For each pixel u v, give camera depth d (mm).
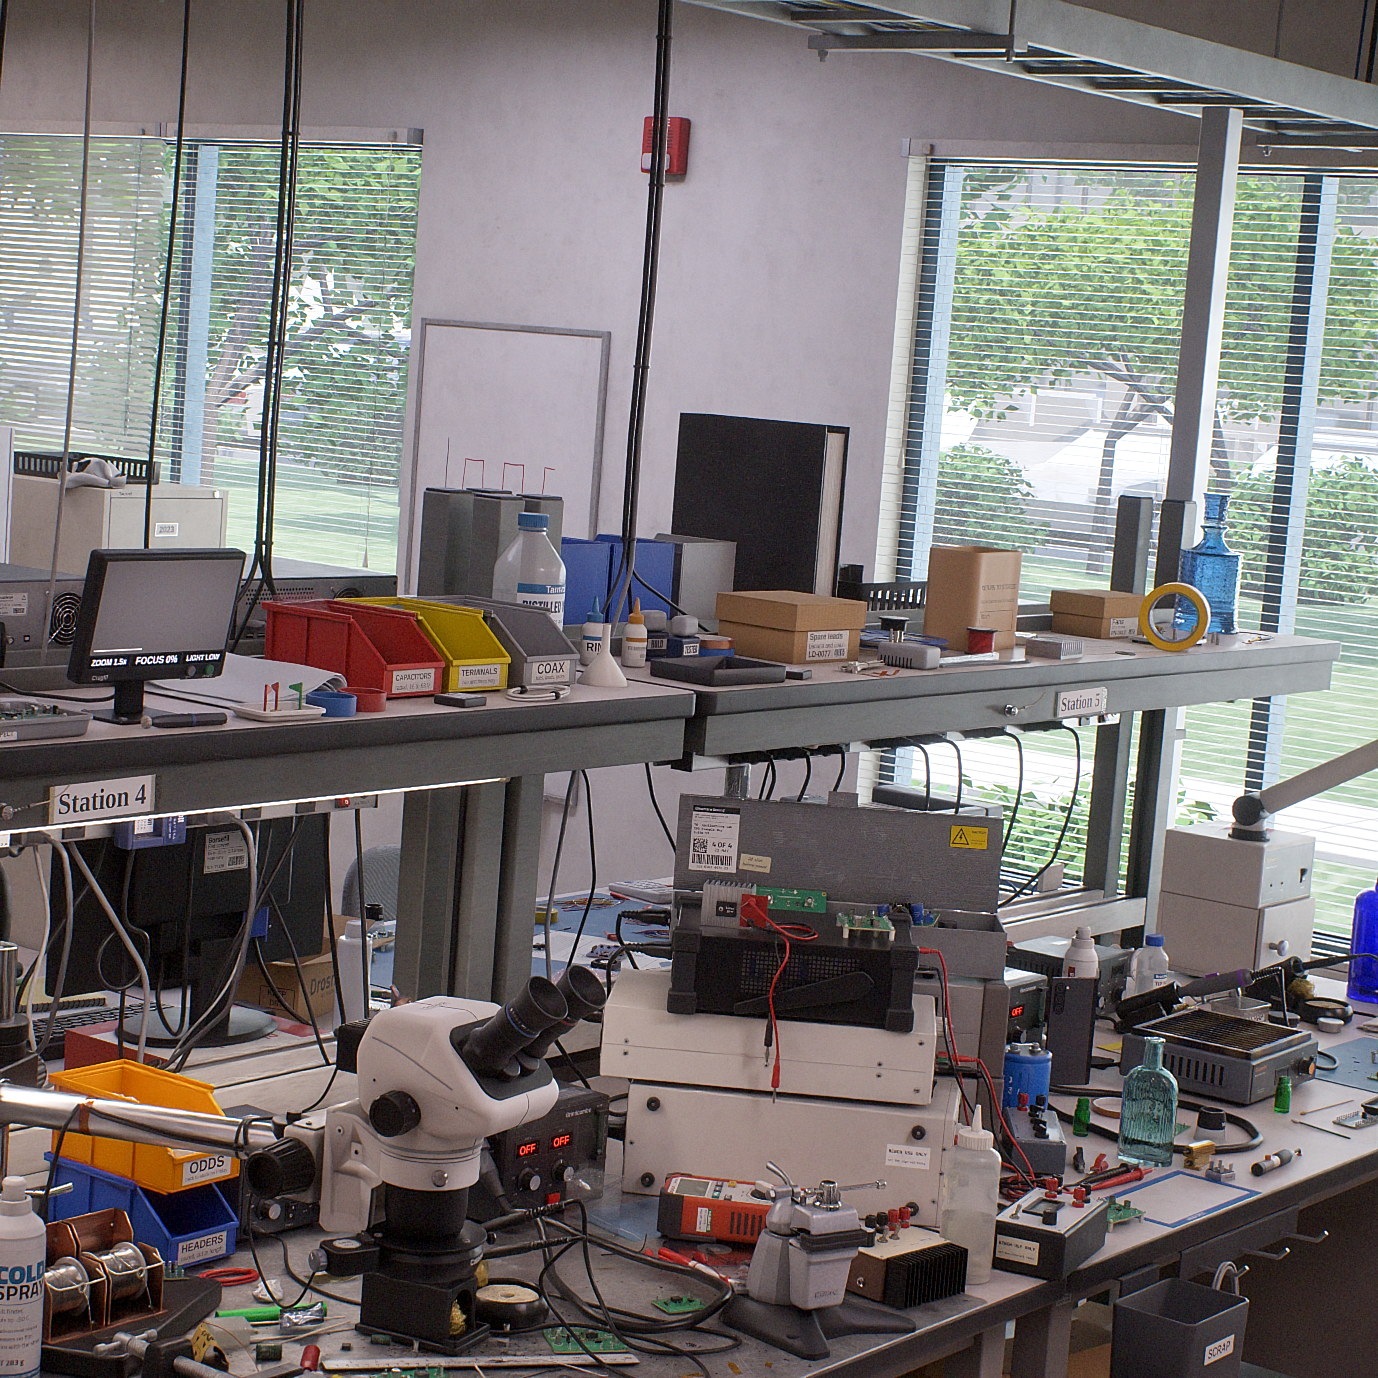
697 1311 3135
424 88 7843
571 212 7549
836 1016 3494
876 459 7004
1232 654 4775
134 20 8530
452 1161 2682
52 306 8801
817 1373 2979
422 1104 2652
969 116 6799
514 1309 3022
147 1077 3261
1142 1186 3747
